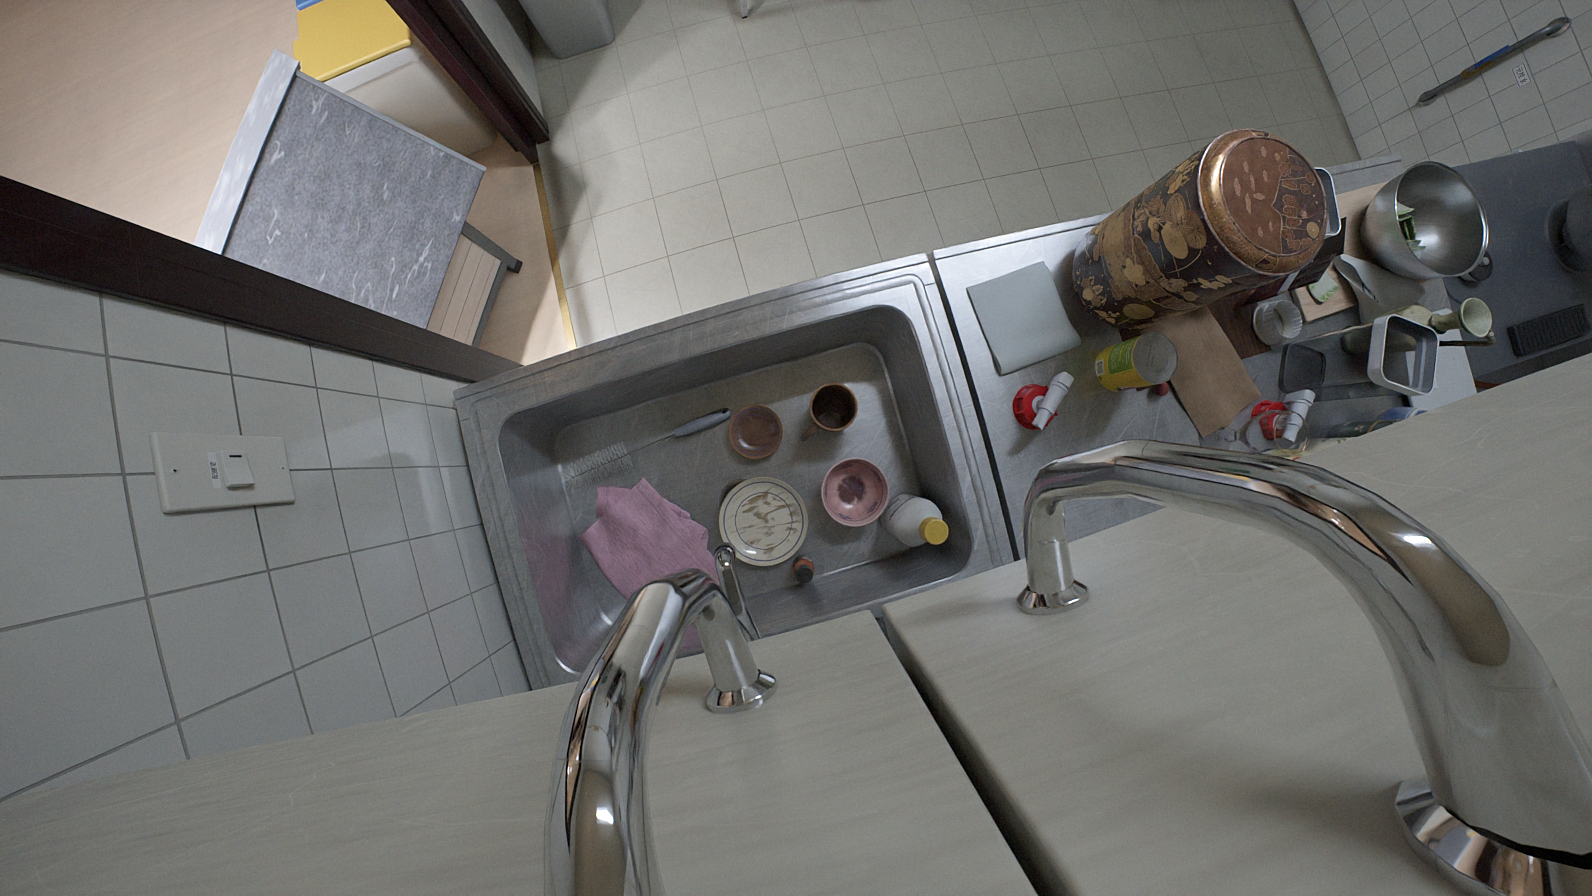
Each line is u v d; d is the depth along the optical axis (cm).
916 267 76.4
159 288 34.9
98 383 30.2
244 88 167.2
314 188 98.5
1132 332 75.7
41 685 23.7
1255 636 8.6
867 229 162.9
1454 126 133.7
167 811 13.1
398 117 136.4
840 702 11.7
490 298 151.8
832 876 6.5
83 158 167.0
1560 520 8.1
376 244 109.6
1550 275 80.1
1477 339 79.7
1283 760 5.8
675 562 92.4
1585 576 6.6
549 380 75.7
